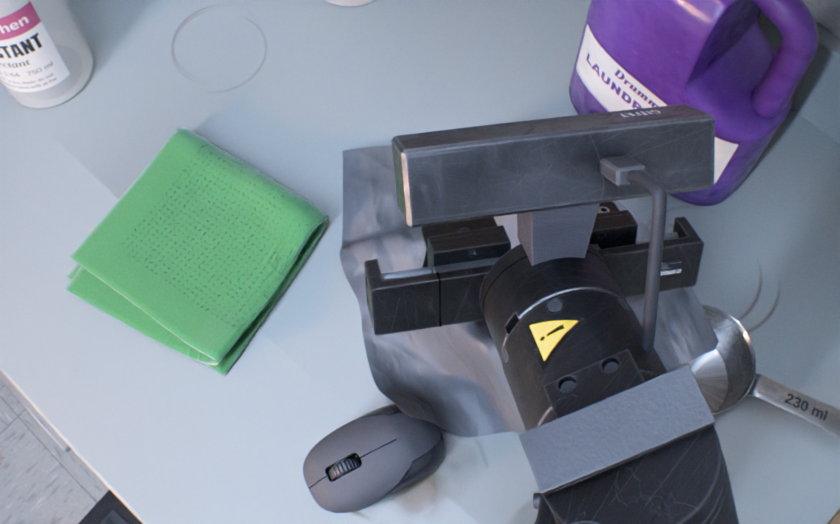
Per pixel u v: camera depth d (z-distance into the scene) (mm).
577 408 307
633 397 289
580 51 708
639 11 601
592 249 392
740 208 734
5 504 1506
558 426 292
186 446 656
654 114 360
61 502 1510
